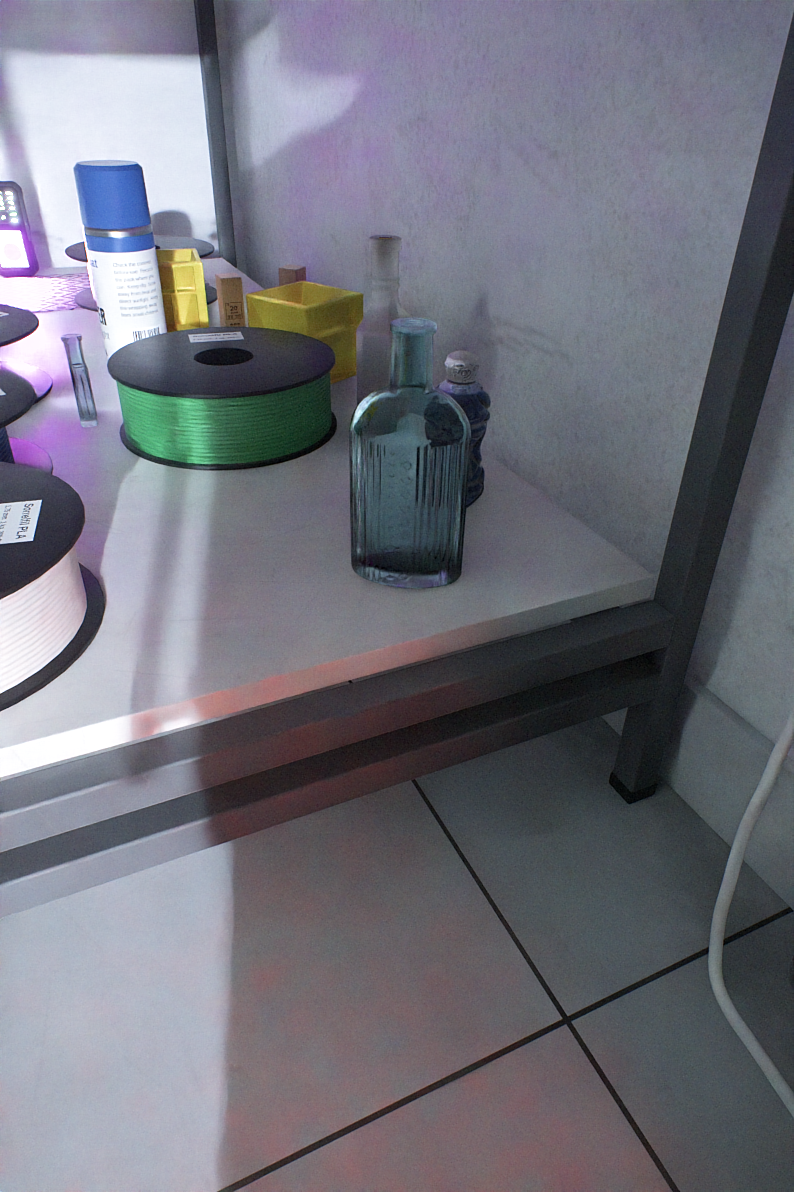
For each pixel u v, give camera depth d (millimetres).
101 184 739
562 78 602
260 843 595
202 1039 475
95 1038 475
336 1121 440
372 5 840
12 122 1231
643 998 502
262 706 722
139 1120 439
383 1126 438
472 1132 437
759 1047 470
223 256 1408
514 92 657
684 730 618
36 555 421
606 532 672
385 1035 479
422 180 824
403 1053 471
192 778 423
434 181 803
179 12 1251
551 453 720
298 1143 431
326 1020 486
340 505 621
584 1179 420
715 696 593
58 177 1291
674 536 519
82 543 564
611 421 635
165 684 437
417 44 776
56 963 513
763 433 505
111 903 550
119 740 422
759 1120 445
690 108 502
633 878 576
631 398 608
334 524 595
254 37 1179
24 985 501
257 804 454
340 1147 429
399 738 499
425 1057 469
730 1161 428
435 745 495
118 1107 444
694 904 559
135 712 418
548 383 701
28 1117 439
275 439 677
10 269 1228
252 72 1220
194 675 444
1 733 403
